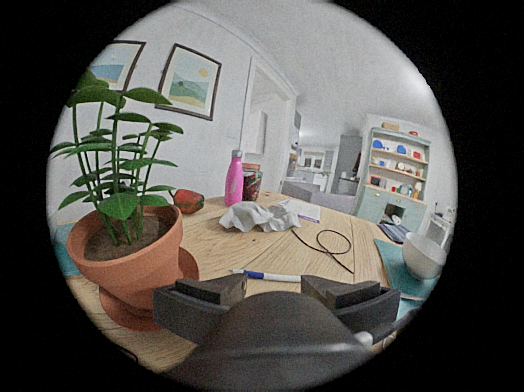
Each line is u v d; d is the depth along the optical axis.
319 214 0.414
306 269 0.166
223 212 0.351
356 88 0.999
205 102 0.700
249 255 0.192
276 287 0.134
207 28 0.408
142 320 0.050
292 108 1.615
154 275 0.063
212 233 0.241
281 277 0.143
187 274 0.126
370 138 1.514
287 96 1.416
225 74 0.722
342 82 1.016
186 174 0.772
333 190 2.867
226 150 0.971
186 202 0.280
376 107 1.148
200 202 0.309
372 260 0.166
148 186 0.597
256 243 0.227
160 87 0.449
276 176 1.843
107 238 0.064
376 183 1.460
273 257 0.192
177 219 0.096
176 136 0.648
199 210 0.342
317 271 0.161
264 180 2.218
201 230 0.245
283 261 0.184
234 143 1.012
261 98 1.964
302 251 0.211
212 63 0.603
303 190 1.125
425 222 0.811
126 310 0.050
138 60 0.271
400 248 0.171
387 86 0.618
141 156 0.062
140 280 0.052
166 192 0.694
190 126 0.694
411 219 0.901
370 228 0.312
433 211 0.670
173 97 0.538
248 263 0.175
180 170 0.732
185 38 0.373
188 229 0.240
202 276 0.137
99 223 0.071
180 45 0.378
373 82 0.717
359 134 2.477
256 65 0.877
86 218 0.053
